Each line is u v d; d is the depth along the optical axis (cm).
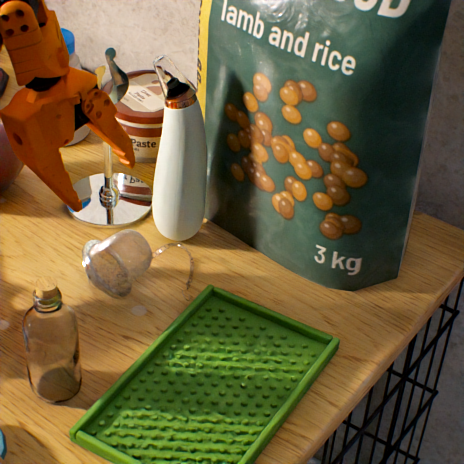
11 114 66.2
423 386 103.6
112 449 67.9
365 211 78.6
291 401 72.3
